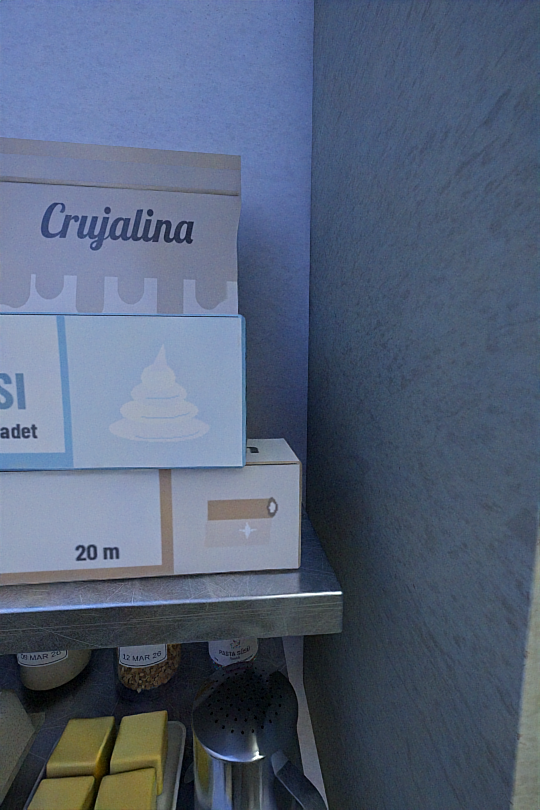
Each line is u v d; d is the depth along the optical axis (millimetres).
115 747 265
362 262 231
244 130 383
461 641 130
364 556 231
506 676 108
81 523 174
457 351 132
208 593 169
